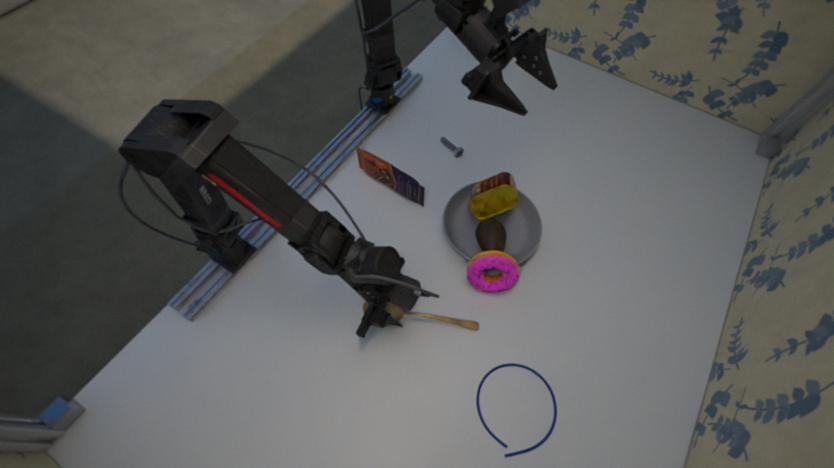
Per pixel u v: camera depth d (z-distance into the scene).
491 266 0.772
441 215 0.922
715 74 1.023
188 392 0.726
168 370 0.743
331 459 0.682
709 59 1.005
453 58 1.183
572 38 1.156
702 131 1.072
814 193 0.771
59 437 0.683
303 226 0.565
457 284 0.842
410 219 0.914
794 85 0.949
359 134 1.006
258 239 0.859
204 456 0.679
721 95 1.052
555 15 1.134
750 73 0.980
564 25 1.141
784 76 0.946
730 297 0.846
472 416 0.721
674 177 0.995
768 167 1.015
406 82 1.129
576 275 0.860
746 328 0.740
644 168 1.006
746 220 0.940
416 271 0.853
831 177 0.748
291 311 0.804
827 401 0.505
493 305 0.822
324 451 0.688
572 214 0.934
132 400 0.717
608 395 0.745
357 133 1.006
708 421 0.698
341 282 0.836
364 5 0.818
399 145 1.018
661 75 1.098
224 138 0.482
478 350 0.777
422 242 0.887
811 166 0.832
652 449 0.704
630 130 1.066
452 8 0.541
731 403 0.668
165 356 0.755
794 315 0.642
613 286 0.850
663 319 0.818
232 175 0.489
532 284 0.847
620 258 0.882
